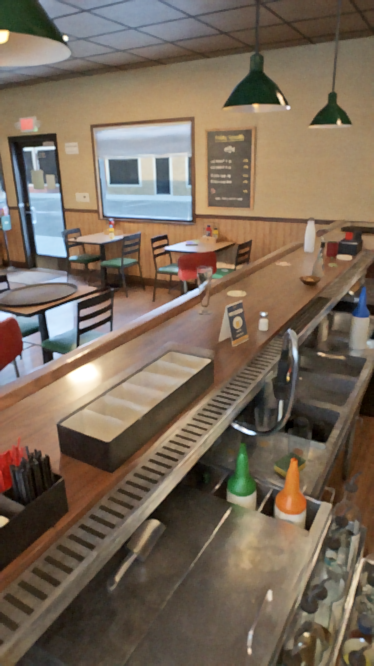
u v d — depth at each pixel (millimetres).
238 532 1222
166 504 1320
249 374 1494
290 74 4778
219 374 1454
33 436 1140
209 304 2166
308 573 1147
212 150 5482
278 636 954
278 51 4762
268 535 1210
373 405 3111
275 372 1559
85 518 899
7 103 6911
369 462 2693
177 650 924
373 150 4618
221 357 1580
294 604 1046
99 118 6161
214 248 5303
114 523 885
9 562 769
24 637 665
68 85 6241
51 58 906
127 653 914
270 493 1382
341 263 2966
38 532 821
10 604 721
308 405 1871
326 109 2732
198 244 5524
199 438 1155
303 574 1099
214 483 1521
